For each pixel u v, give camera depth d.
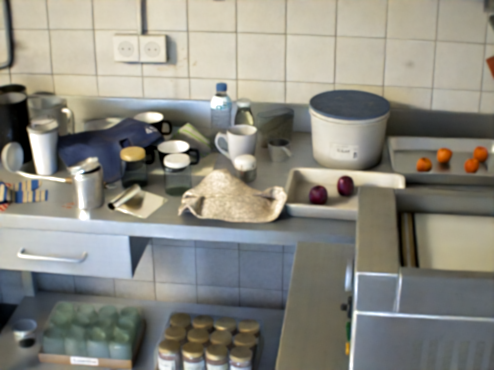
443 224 1.675
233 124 2.745
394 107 2.671
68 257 2.272
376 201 1.682
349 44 2.604
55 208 2.257
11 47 2.739
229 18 2.618
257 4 2.588
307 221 2.185
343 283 1.918
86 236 2.235
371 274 1.444
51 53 2.744
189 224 2.174
